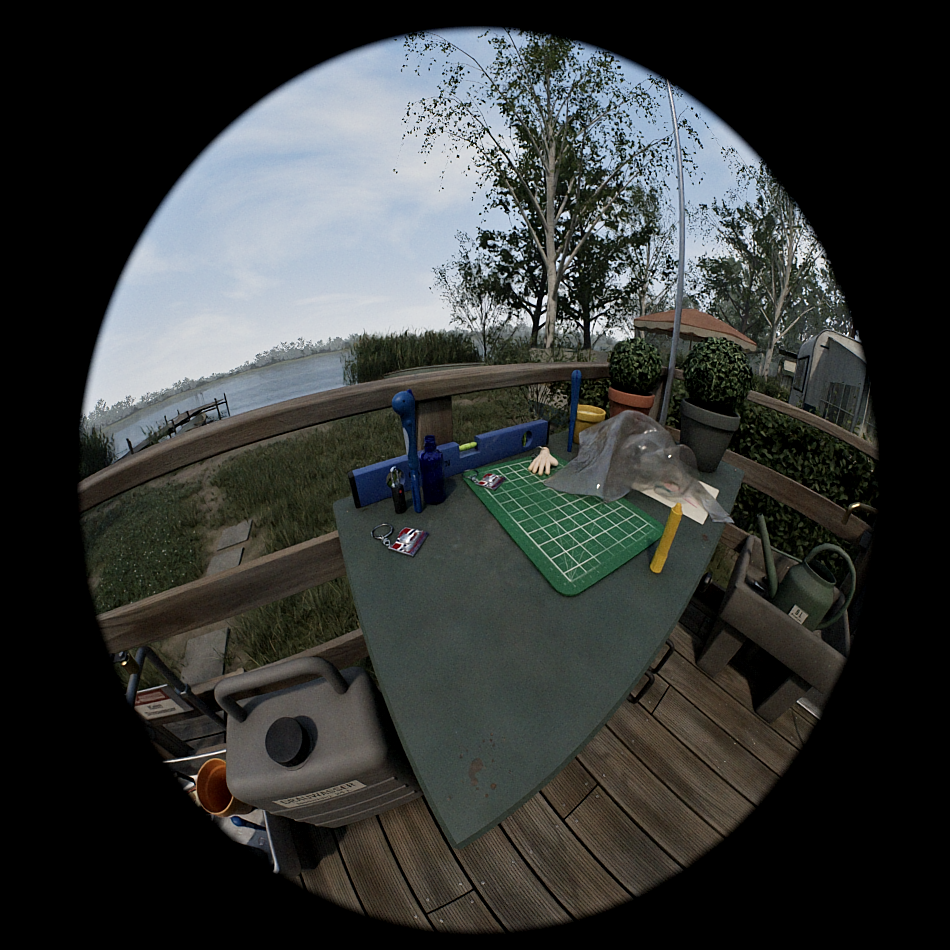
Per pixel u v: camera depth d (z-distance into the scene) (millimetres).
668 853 291
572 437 572
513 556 321
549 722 163
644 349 551
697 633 896
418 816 472
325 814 314
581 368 645
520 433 562
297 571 445
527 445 593
